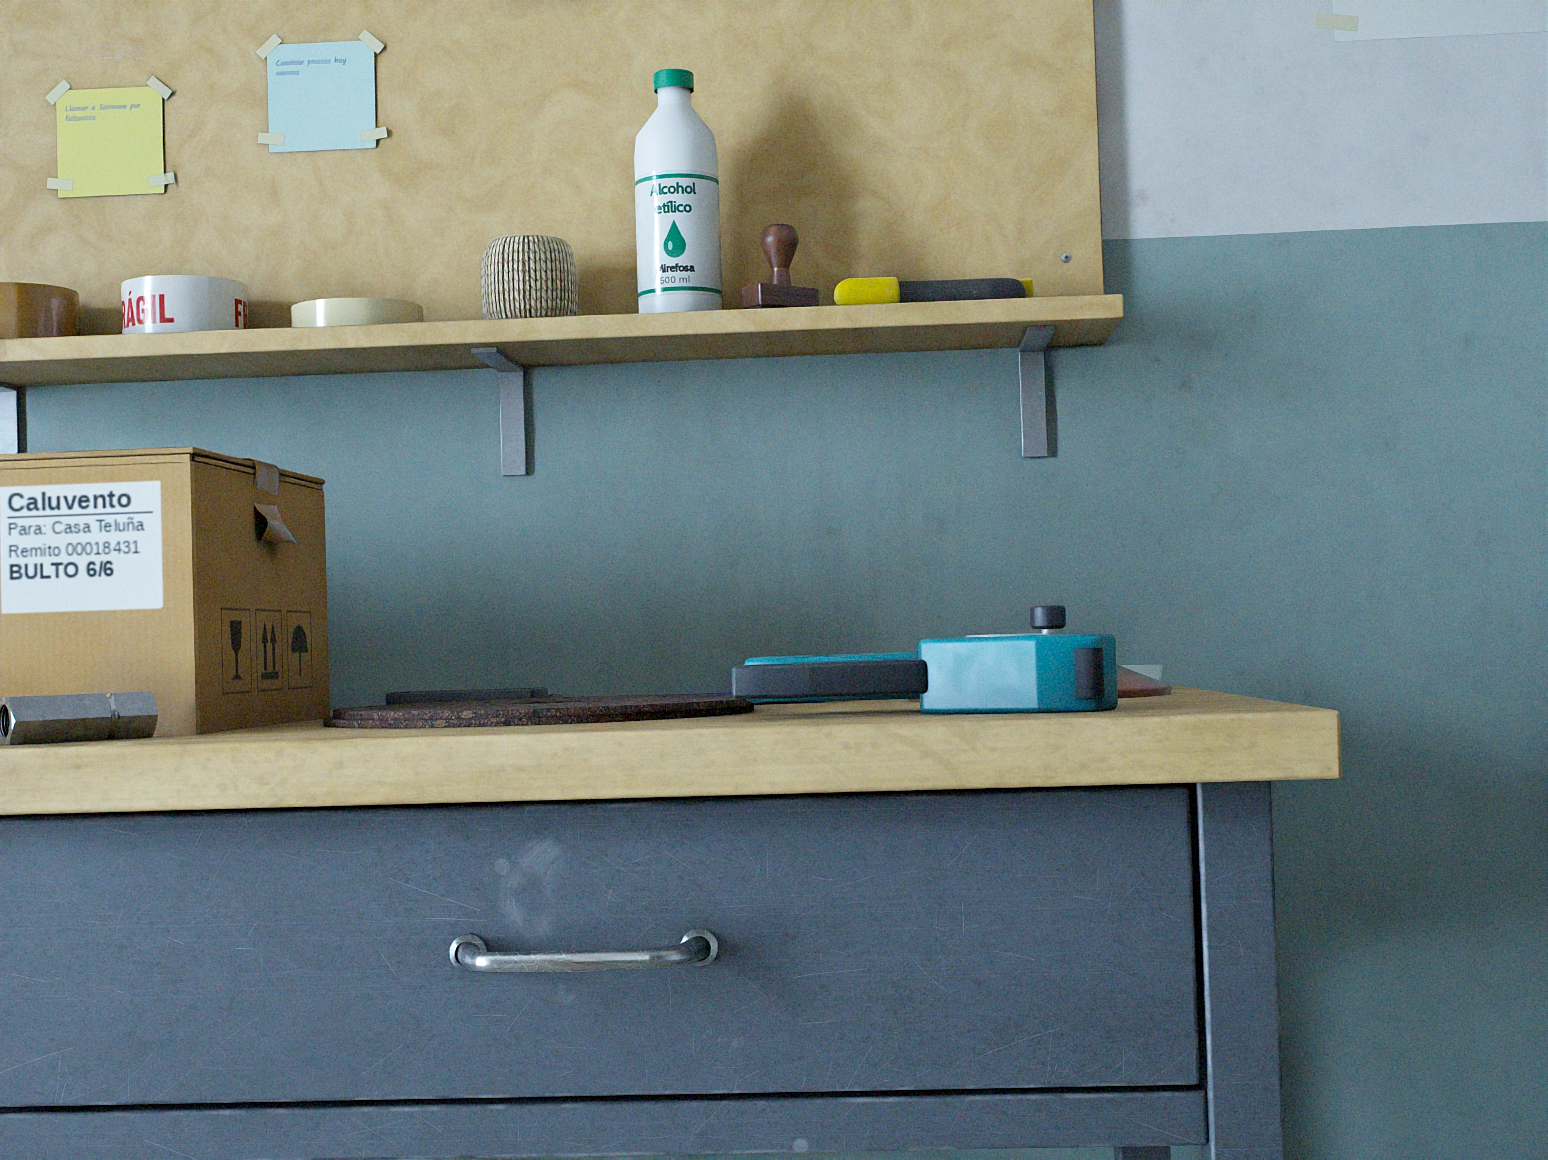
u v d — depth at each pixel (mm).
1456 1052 1681
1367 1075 1685
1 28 1756
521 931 1154
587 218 1723
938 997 1140
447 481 1742
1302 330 1705
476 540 1739
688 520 1729
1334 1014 1688
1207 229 1712
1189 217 1713
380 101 1736
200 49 1746
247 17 1744
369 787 1120
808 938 1145
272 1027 1160
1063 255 1698
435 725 1242
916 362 1722
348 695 1741
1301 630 1698
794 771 1107
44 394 1763
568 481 1736
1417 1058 1683
